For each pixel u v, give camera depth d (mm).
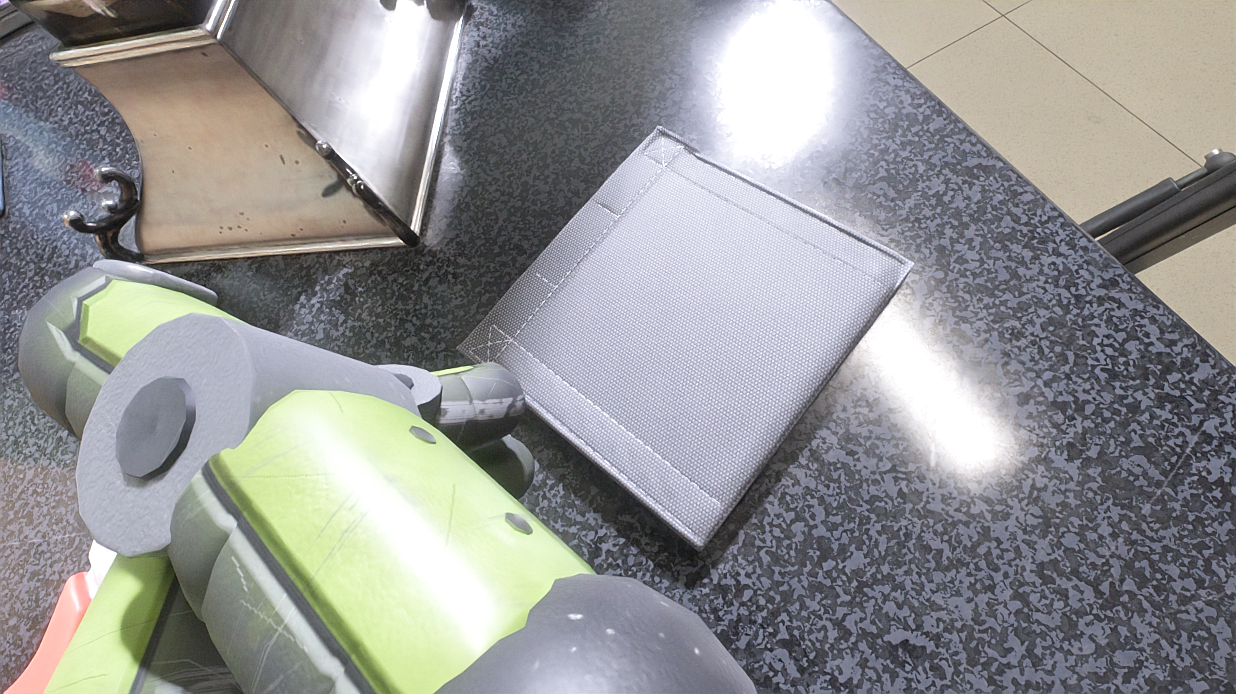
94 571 190
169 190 229
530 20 259
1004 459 153
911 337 170
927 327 170
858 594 149
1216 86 1167
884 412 164
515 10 263
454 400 86
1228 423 146
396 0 244
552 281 188
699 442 159
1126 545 141
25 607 199
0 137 314
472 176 231
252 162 216
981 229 178
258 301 230
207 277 241
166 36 178
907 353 169
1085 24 1285
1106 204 1124
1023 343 163
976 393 161
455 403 86
